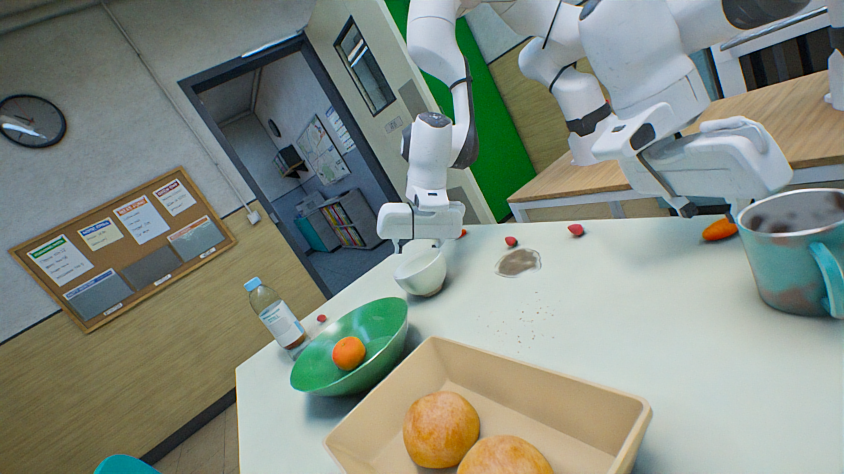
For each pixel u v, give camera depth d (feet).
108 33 7.858
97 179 7.847
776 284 1.123
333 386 1.783
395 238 2.805
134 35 8.054
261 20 9.165
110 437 8.076
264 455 1.951
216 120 20.137
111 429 8.079
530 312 1.854
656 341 1.312
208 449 7.716
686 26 1.345
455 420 1.276
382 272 3.716
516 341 1.713
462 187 8.114
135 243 8.134
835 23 1.966
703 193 1.473
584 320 1.600
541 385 1.219
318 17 8.534
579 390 1.093
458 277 2.672
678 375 1.159
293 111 16.199
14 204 7.294
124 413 8.172
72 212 7.684
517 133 10.394
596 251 2.029
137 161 8.143
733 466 0.888
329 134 14.447
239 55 8.973
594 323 1.552
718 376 1.092
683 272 1.542
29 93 7.342
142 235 8.185
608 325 1.500
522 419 1.301
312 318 3.578
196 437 8.526
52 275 7.539
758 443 0.902
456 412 1.301
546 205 3.531
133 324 8.196
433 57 2.654
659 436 1.031
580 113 3.354
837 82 2.107
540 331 1.687
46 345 7.564
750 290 1.297
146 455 8.373
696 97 1.341
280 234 9.520
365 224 15.456
